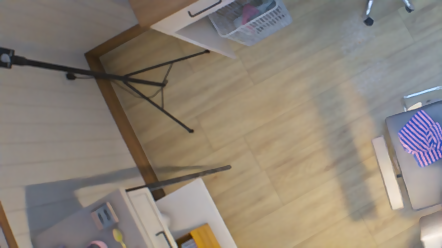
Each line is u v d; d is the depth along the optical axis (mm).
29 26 1549
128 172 1861
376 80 2129
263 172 2069
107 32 1923
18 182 1262
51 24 1629
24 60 1163
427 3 2175
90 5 1671
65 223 1204
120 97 2076
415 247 2063
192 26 1747
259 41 2126
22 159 1328
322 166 2081
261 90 2104
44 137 1484
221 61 2110
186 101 2086
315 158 2084
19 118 1398
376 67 2135
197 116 2081
